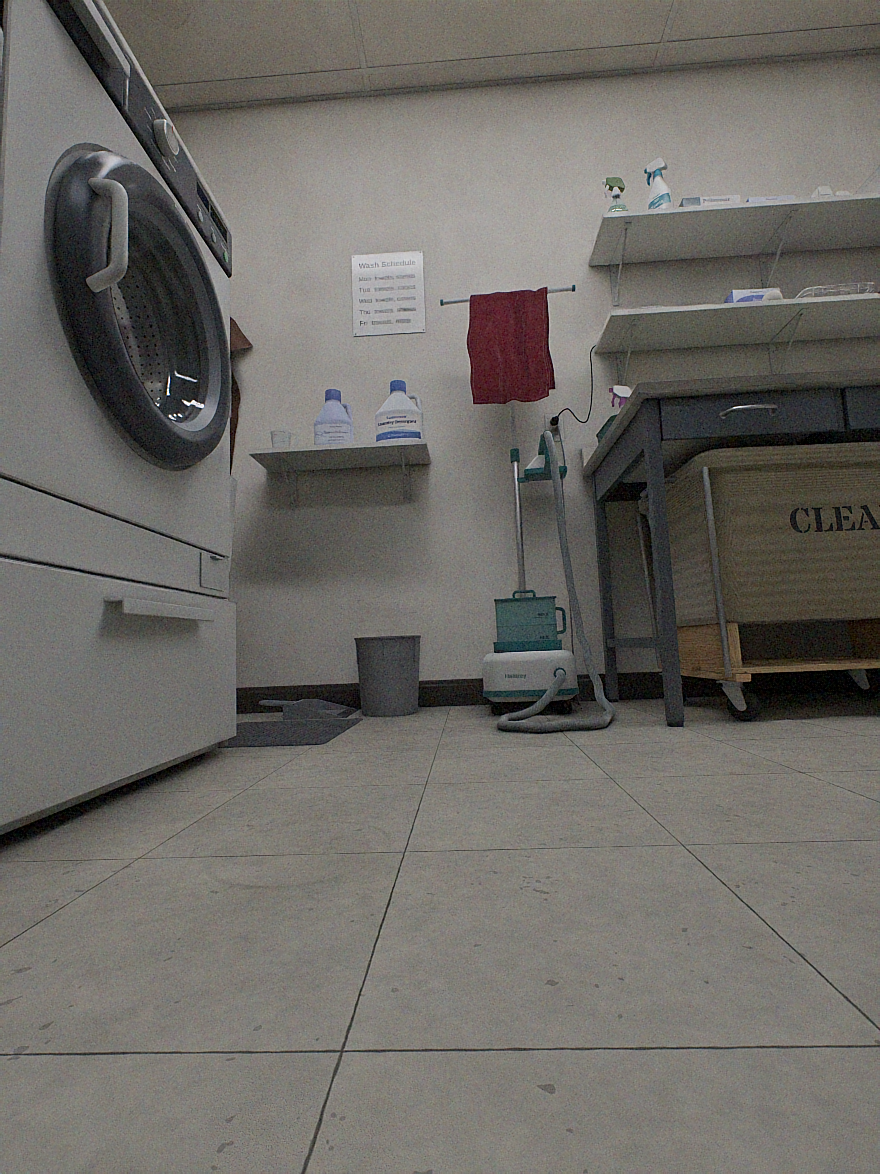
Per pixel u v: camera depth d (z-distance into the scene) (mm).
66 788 759
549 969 384
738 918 442
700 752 1081
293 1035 328
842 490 1471
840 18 2173
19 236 741
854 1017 324
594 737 1298
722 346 2215
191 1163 248
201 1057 313
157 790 952
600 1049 307
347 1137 258
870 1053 296
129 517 956
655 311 1972
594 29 2177
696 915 450
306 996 365
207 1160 249
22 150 753
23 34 764
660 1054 301
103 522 891
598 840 628
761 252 2231
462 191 2335
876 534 1454
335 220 2349
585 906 473
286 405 2276
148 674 964
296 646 2173
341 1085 289
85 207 814
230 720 1282
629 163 2313
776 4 2116
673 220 2046
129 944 440
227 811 806
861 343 2190
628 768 972
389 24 2130
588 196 2307
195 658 1132
